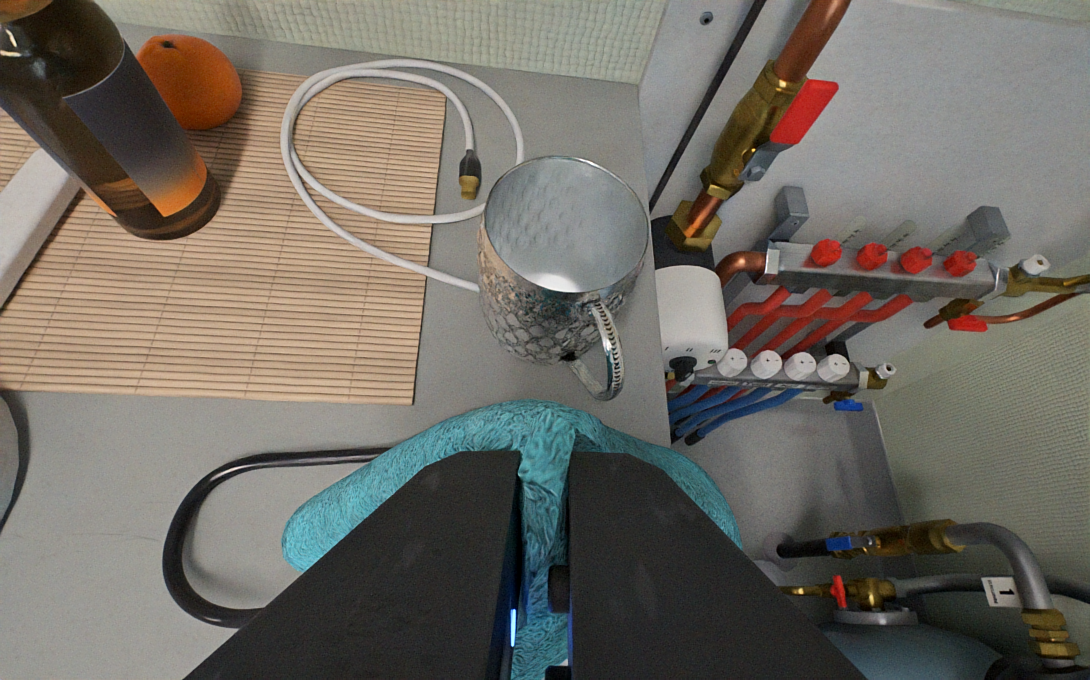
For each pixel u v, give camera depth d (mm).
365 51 421
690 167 523
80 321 298
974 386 995
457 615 56
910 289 584
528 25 402
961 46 405
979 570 966
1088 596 717
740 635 55
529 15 395
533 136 407
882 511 1204
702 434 1173
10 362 284
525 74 434
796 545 1099
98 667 240
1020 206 579
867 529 1229
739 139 389
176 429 286
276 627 55
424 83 408
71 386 283
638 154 415
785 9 378
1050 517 851
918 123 473
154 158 277
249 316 313
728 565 64
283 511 277
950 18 384
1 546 254
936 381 1080
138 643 246
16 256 294
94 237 320
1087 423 806
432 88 413
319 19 397
